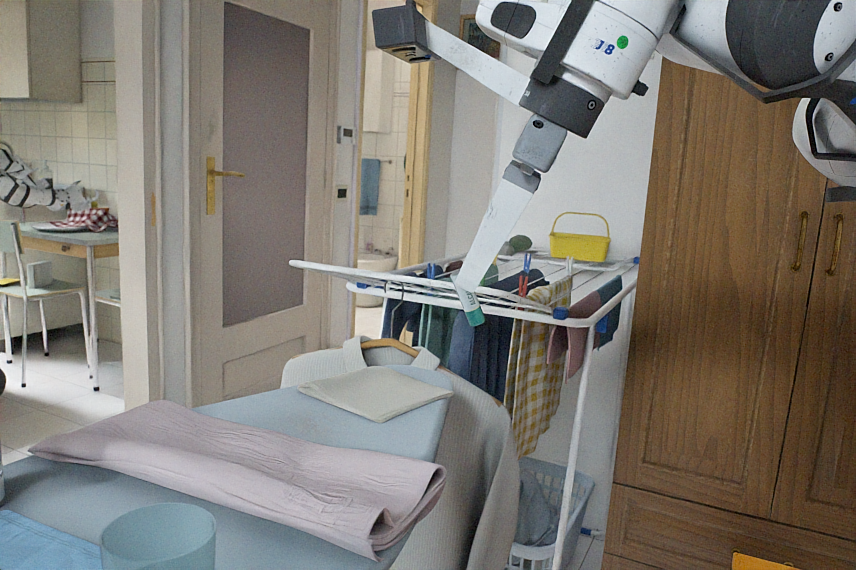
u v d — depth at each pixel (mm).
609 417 2162
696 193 1414
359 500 563
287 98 2778
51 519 516
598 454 2196
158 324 2289
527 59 2110
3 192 2880
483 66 501
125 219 2215
